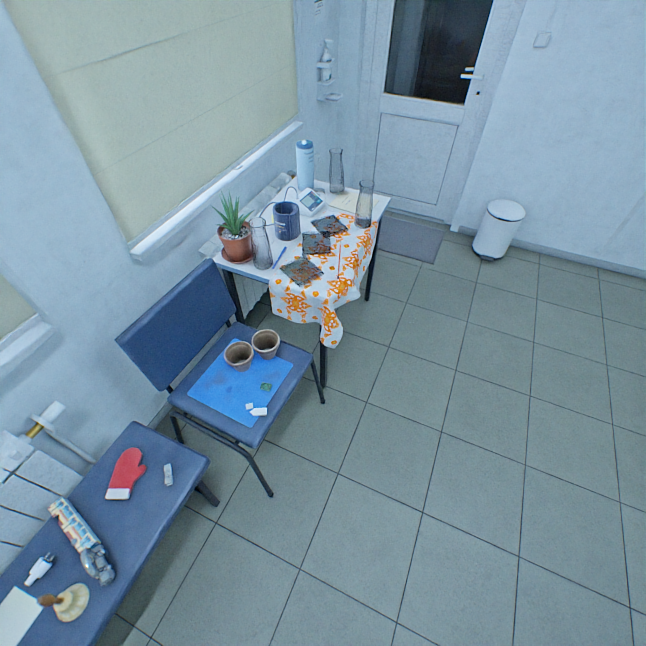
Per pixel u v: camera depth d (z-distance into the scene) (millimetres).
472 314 2288
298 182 1818
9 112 845
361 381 1956
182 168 1377
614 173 2172
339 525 1499
